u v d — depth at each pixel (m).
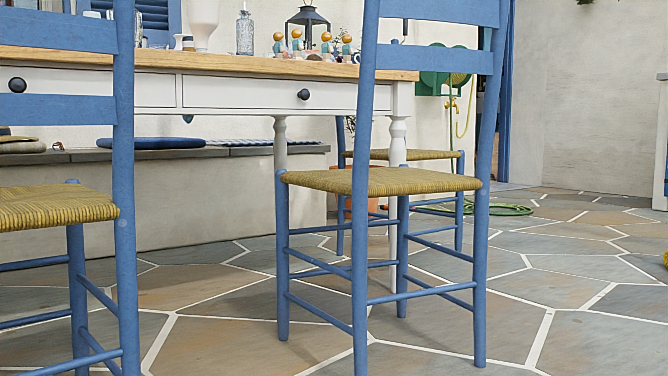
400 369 1.358
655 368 1.364
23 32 0.773
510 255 2.488
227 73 1.499
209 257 2.441
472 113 4.405
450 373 1.337
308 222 3.037
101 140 2.649
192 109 1.451
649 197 4.322
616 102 4.473
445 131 4.243
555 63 4.866
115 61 0.880
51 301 1.853
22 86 1.190
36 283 2.056
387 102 1.840
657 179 3.701
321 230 1.549
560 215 3.526
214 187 2.693
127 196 0.925
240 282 2.069
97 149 2.547
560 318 1.705
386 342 1.532
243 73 1.527
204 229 2.683
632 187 4.419
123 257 0.933
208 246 2.651
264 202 2.864
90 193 1.041
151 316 1.715
